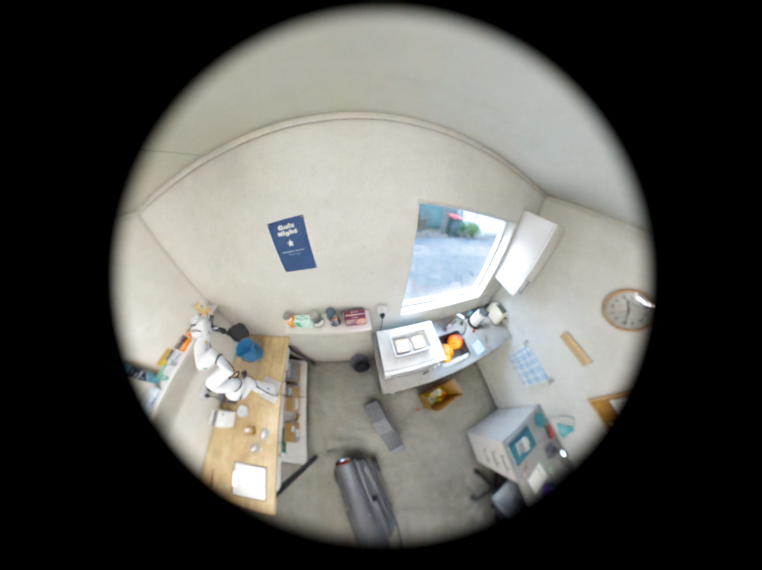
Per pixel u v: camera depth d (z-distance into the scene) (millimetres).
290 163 316
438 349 828
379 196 496
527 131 123
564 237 448
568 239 418
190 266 352
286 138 245
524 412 499
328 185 422
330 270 687
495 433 488
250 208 363
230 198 293
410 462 583
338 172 397
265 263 557
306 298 781
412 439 817
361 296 858
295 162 321
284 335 1053
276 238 496
